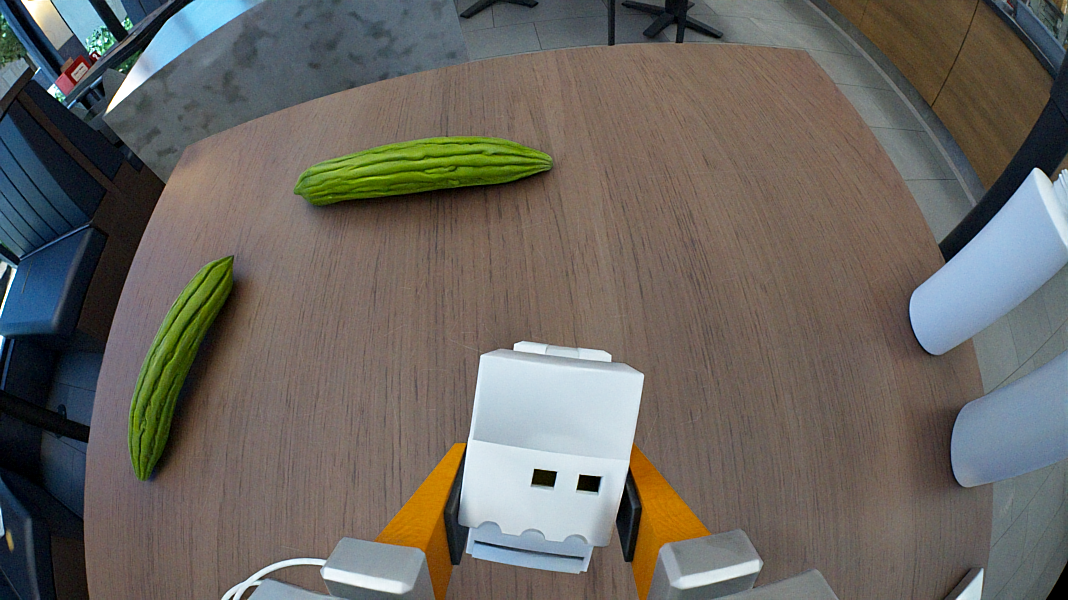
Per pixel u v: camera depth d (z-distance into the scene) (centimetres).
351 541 6.0
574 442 7.9
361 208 28.7
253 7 43.5
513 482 8.0
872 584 9.5
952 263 12.4
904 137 105.6
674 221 23.4
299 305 25.5
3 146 64.4
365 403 21.4
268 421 21.7
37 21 100.3
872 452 13.6
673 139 26.7
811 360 17.4
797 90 27.5
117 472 21.1
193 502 19.4
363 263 26.2
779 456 15.5
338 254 27.0
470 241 25.5
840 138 24.1
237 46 46.9
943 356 14.1
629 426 7.7
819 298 18.9
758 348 18.6
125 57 115.1
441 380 21.3
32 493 73.8
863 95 120.9
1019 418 5.4
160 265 31.2
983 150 68.9
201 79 47.7
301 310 25.3
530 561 9.4
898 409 14.1
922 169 96.5
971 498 8.3
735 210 23.0
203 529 18.4
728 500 15.2
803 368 17.3
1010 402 6.7
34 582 34.5
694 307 20.6
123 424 23.3
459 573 16.0
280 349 24.1
